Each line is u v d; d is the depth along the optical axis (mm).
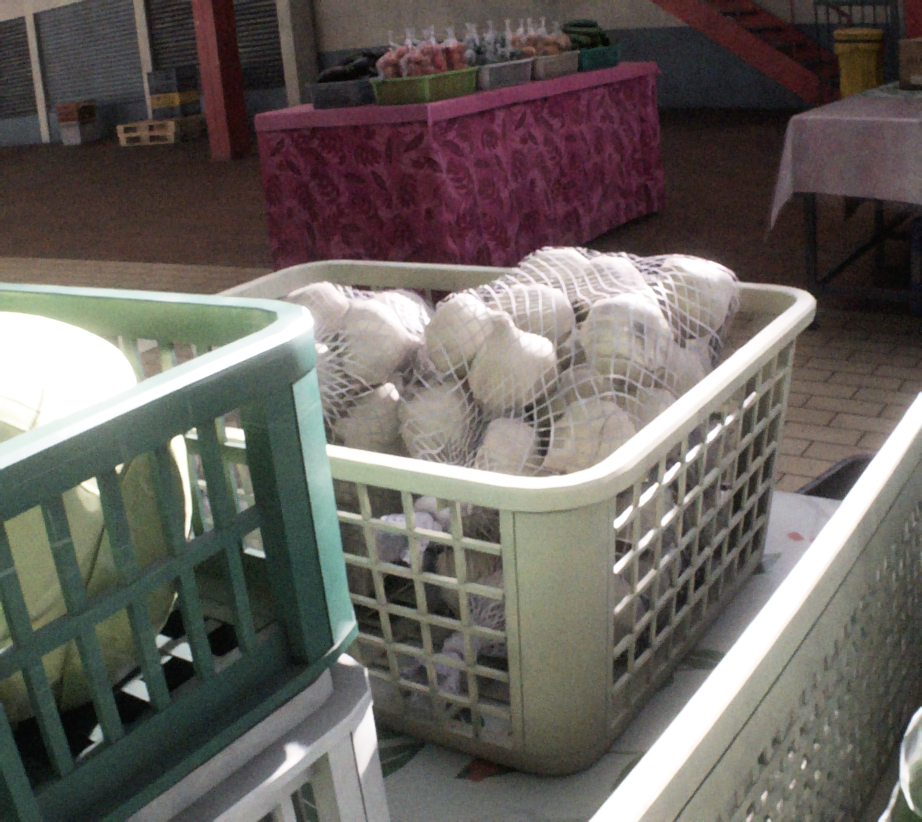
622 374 582
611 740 551
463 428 618
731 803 504
